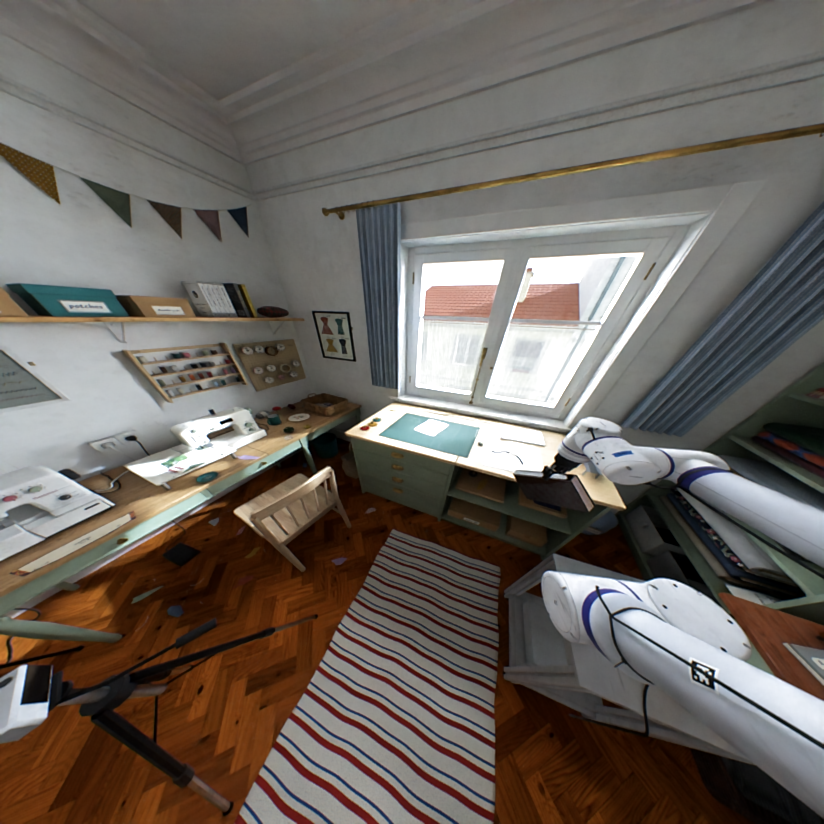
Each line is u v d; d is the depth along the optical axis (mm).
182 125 1030
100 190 903
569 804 689
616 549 1467
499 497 1283
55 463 1028
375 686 891
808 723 218
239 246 1374
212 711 826
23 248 815
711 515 1101
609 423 598
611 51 677
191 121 1040
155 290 1129
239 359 1580
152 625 1044
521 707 858
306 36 762
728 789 665
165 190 1056
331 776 715
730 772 735
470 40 728
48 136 791
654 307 958
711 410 1041
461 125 877
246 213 1342
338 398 2011
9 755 733
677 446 1264
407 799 685
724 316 862
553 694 821
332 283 1500
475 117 852
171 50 817
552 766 746
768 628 641
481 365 1533
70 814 652
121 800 672
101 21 733
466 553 1410
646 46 653
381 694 873
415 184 1035
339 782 706
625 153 771
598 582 535
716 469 437
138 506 960
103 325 1023
